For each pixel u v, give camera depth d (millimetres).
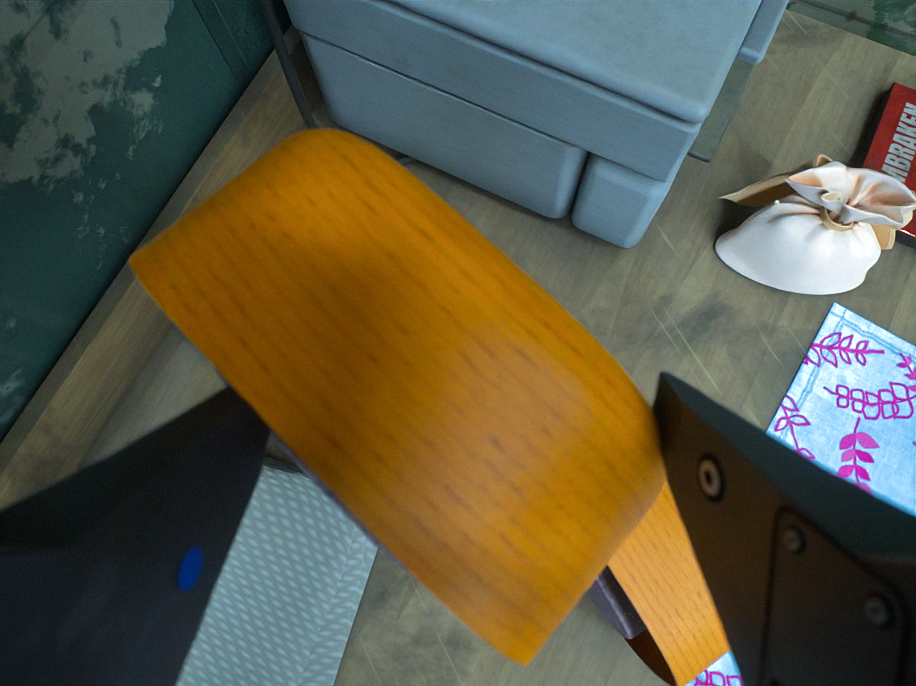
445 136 394
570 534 113
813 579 79
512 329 113
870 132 447
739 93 369
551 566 112
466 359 111
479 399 109
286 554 375
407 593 376
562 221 440
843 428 395
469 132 377
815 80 466
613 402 114
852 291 421
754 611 93
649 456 119
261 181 127
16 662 65
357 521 127
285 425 106
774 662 88
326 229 118
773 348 411
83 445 394
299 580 373
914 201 336
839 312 416
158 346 421
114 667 81
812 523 78
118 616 81
